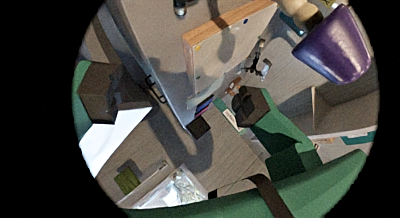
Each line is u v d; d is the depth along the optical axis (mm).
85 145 162
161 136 1748
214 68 335
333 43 65
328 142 575
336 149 724
